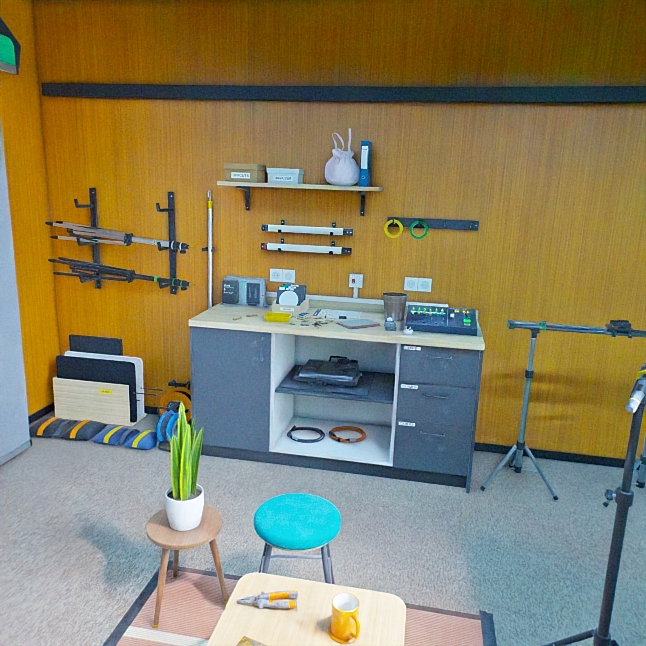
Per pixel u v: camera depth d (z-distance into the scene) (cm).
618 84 330.7
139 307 417.4
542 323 320.5
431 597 251.9
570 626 239.1
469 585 260.4
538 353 371.6
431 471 339.4
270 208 383.5
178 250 402.2
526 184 350.9
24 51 379.9
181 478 225.9
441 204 362.6
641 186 339.8
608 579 179.6
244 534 291.1
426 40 344.0
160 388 428.7
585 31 328.1
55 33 384.9
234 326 340.5
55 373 435.3
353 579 261.2
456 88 341.0
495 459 381.3
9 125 371.1
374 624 177.0
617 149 337.8
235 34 363.5
